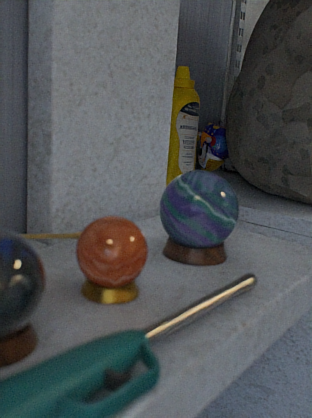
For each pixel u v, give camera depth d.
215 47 0.954
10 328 0.239
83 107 0.431
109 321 0.298
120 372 0.233
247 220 0.683
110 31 0.440
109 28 0.438
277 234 0.659
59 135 0.415
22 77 0.420
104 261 0.310
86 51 0.421
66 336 0.277
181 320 0.282
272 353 0.691
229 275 0.388
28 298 0.239
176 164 0.767
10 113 0.417
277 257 0.441
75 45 0.409
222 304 0.334
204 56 0.928
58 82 0.402
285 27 0.668
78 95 0.423
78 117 0.428
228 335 0.292
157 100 0.518
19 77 0.418
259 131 0.683
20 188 0.442
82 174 0.447
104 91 0.449
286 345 0.676
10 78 0.410
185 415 0.260
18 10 0.404
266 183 0.737
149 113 0.511
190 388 0.258
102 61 0.439
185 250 0.407
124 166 0.494
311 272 0.410
